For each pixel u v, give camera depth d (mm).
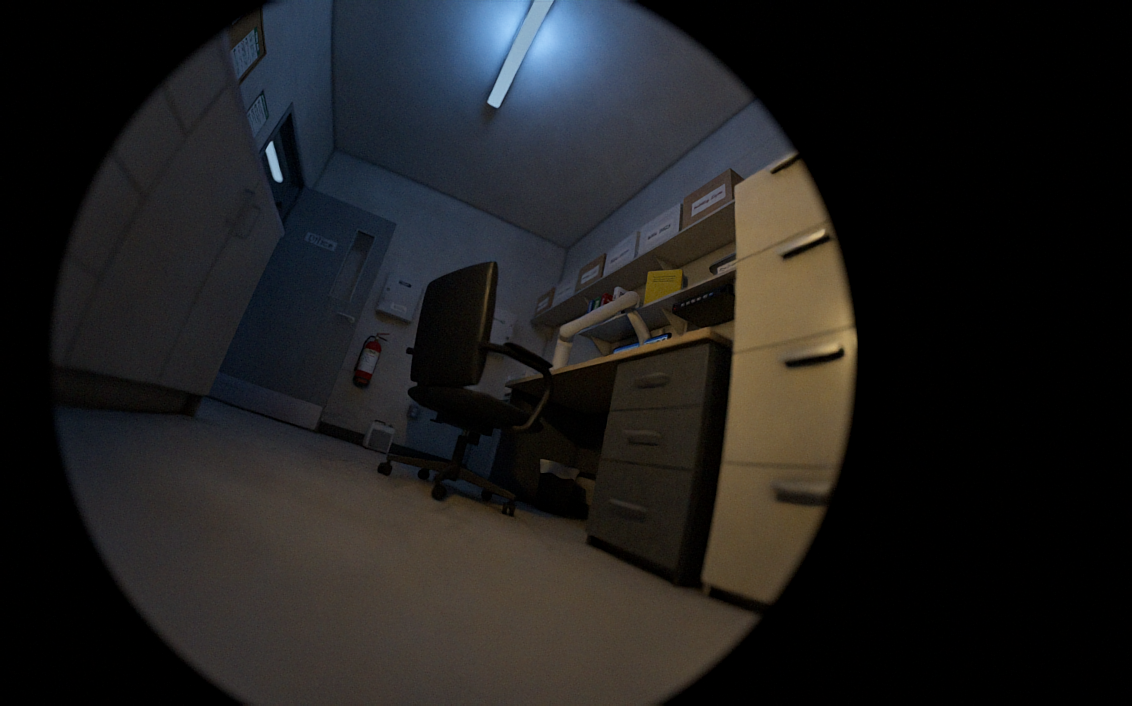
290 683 205
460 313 1512
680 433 995
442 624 369
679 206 1991
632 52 1864
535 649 360
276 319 2845
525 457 2357
